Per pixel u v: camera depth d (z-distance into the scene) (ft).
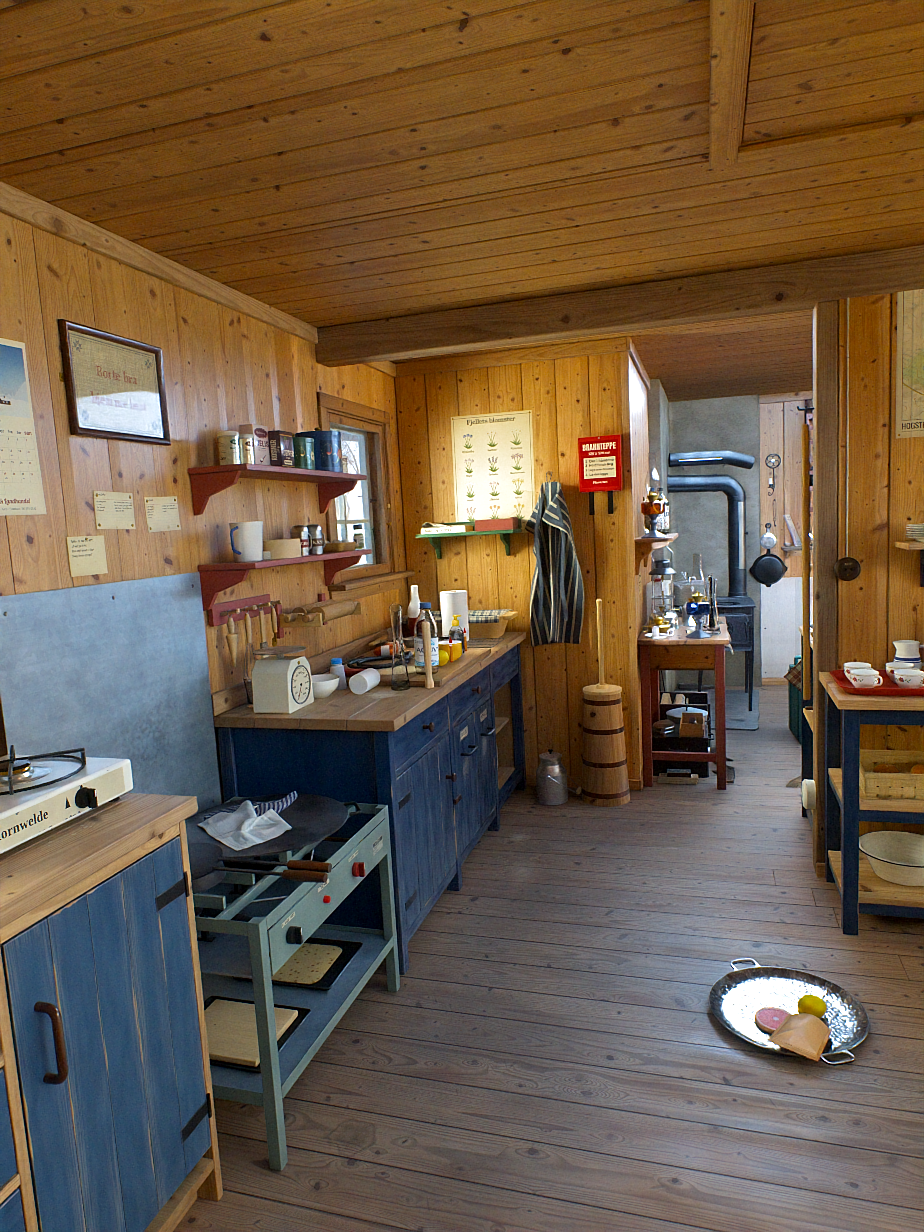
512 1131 6.046
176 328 8.028
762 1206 5.280
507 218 7.293
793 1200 5.312
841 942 8.389
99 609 6.818
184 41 4.424
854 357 9.037
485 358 13.058
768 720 17.218
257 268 8.281
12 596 5.969
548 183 6.567
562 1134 5.990
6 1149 3.902
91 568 6.857
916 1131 5.833
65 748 6.435
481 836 11.081
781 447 19.843
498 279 9.115
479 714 11.057
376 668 10.173
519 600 13.510
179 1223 5.396
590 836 11.522
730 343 13.373
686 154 6.174
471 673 10.336
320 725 8.032
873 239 8.438
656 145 5.994
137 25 4.266
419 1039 7.187
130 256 7.302
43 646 6.239
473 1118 6.199
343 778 8.161
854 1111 6.057
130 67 4.639
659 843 11.147
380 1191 5.566
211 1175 5.533
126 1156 4.692
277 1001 6.957
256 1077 5.999
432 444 13.580
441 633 12.887
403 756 8.310
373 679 9.219
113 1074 4.601
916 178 6.884
